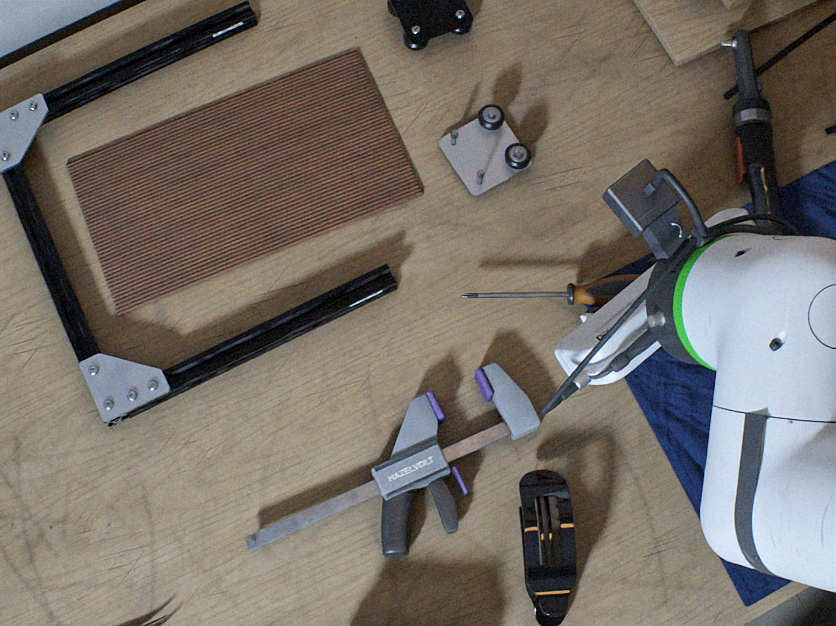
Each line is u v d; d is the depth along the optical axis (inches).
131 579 43.22
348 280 46.38
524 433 44.16
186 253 46.56
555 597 41.64
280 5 49.74
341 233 46.91
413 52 49.10
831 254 33.40
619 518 43.86
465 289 46.29
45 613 42.83
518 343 45.70
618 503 44.01
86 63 49.03
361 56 49.05
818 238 33.95
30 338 45.74
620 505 43.99
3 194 47.41
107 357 44.55
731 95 48.56
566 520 42.07
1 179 47.60
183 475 44.30
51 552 43.46
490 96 48.55
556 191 47.40
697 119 48.31
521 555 43.50
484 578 43.27
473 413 44.96
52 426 44.79
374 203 47.13
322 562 43.43
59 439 44.65
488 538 43.67
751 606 42.91
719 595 43.04
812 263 33.28
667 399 45.06
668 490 44.14
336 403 45.06
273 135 47.94
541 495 42.62
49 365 45.45
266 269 46.51
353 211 47.03
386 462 43.47
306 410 44.99
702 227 37.77
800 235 37.54
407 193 47.24
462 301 46.15
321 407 45.02
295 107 48.28
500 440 44.67
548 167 47.69
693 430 44.72
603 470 44.35
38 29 49.29
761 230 37.70
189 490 44.14
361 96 48.41
